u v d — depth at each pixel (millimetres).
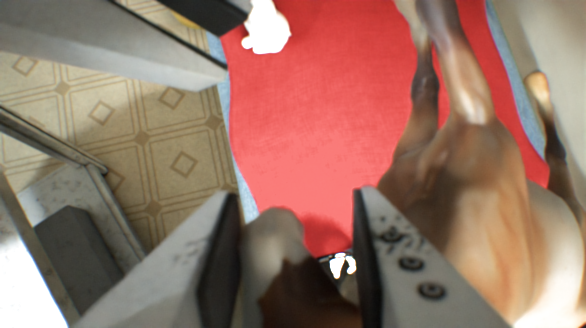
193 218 87
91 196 1214
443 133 121
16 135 946
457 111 116
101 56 97
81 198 1213
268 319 84
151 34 97
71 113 1427
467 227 106
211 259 77
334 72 531
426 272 67
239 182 504
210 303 71
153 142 1405
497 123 117
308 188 498
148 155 1395
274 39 504
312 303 86
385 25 545
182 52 101
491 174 105
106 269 1083
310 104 521
